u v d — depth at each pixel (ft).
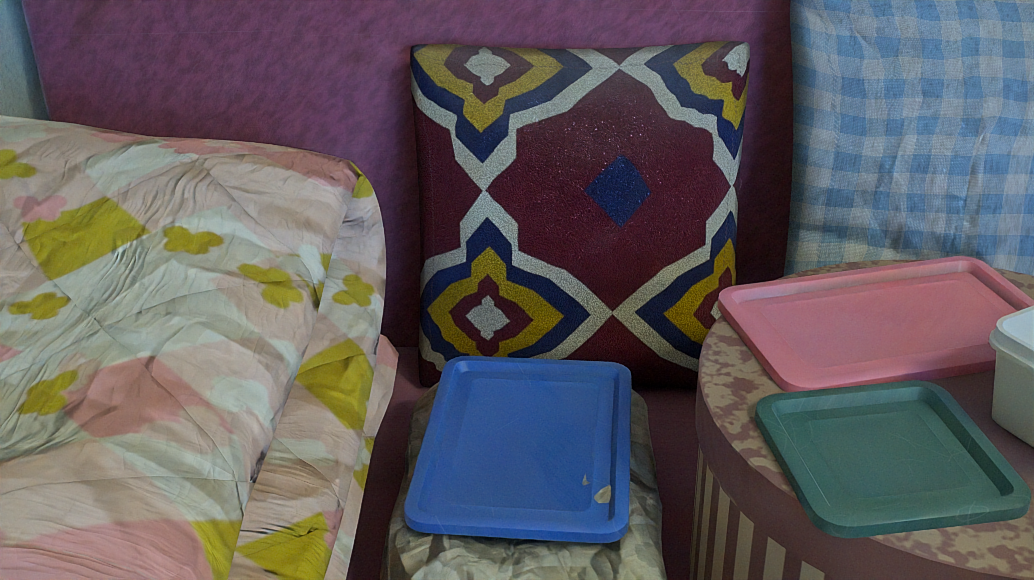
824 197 2.941
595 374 2.804
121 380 1.762
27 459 1.516
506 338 3.043
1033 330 2.099
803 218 2.993
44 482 1.447
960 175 2.812
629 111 2.887
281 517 2.205
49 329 1.935
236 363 1.883
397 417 3.135
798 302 2.526
